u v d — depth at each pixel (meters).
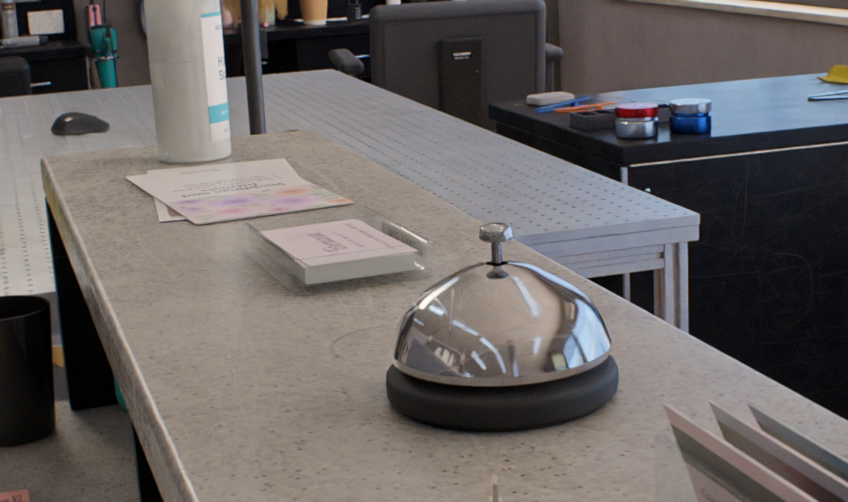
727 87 2.981
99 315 0.724
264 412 0.542
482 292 0.520
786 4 4.222
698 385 0.549
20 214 1.955
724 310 2.462
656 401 0.534
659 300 1.795
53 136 2.654
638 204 1.828
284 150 1.129
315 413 0.539
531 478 0.469
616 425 0.512
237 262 0.776
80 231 0.873
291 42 5.042
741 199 2.428
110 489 1.012
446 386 0.517
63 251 1.148
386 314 0.664
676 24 4.717
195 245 0.821
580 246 1.715
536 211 1.815
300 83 3.258
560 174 2.044
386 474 0.478
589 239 1.717
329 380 0.576
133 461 1.062
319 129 2.568
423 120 2.612
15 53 4.681
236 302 0.697
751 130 2.440
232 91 3.178
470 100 4.060
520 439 0.503
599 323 0.532
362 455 0.495
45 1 4.993
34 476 1.041
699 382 0.552
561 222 1.745
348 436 0.514
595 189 1.929
